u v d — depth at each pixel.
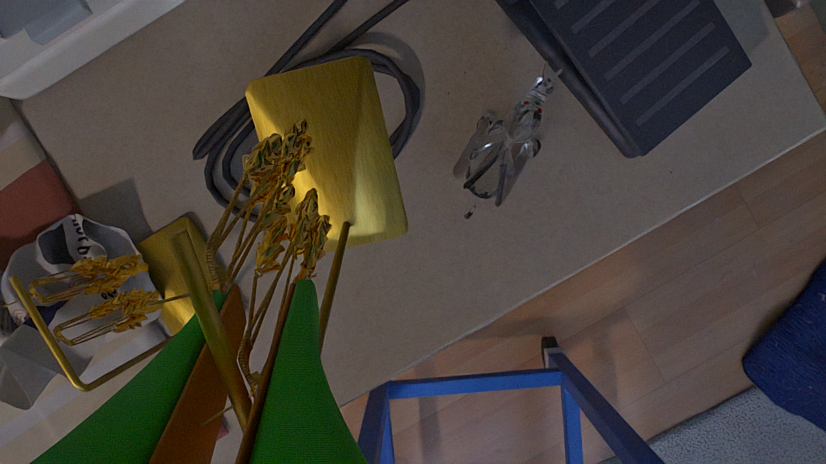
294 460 0.074
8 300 0.322
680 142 0.347
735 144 0.346
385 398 1.022
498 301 0.355
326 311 0.162
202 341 0.098
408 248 0.354
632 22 0.305
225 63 0.351
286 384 0.087
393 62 0.337
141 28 0.351
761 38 0.342
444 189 0.352
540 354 1.283
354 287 0.356
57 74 0.331
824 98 1.237
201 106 0.353
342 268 0.356
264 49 0.350
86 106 0.355
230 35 0.350
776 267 1.259
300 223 0.142
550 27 0.303
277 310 0.358
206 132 0.337
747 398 1.272
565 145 0.349
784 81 0.343
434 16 0.346
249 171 0.120
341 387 0.360
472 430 1.296
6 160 0.355
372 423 0.902
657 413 1.283
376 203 0.225
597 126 0.347
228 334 0.107
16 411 0.364
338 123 0.214
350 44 0.348
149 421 0.081
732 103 0.345
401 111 0.350
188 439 0.087
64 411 0.363
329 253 0.356
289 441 0.077
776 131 0.345
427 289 0.355
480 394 1.291
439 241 0.354
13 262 0.331
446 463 1.302
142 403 0.084
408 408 1.297
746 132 0.345
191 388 0.089
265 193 0.139
